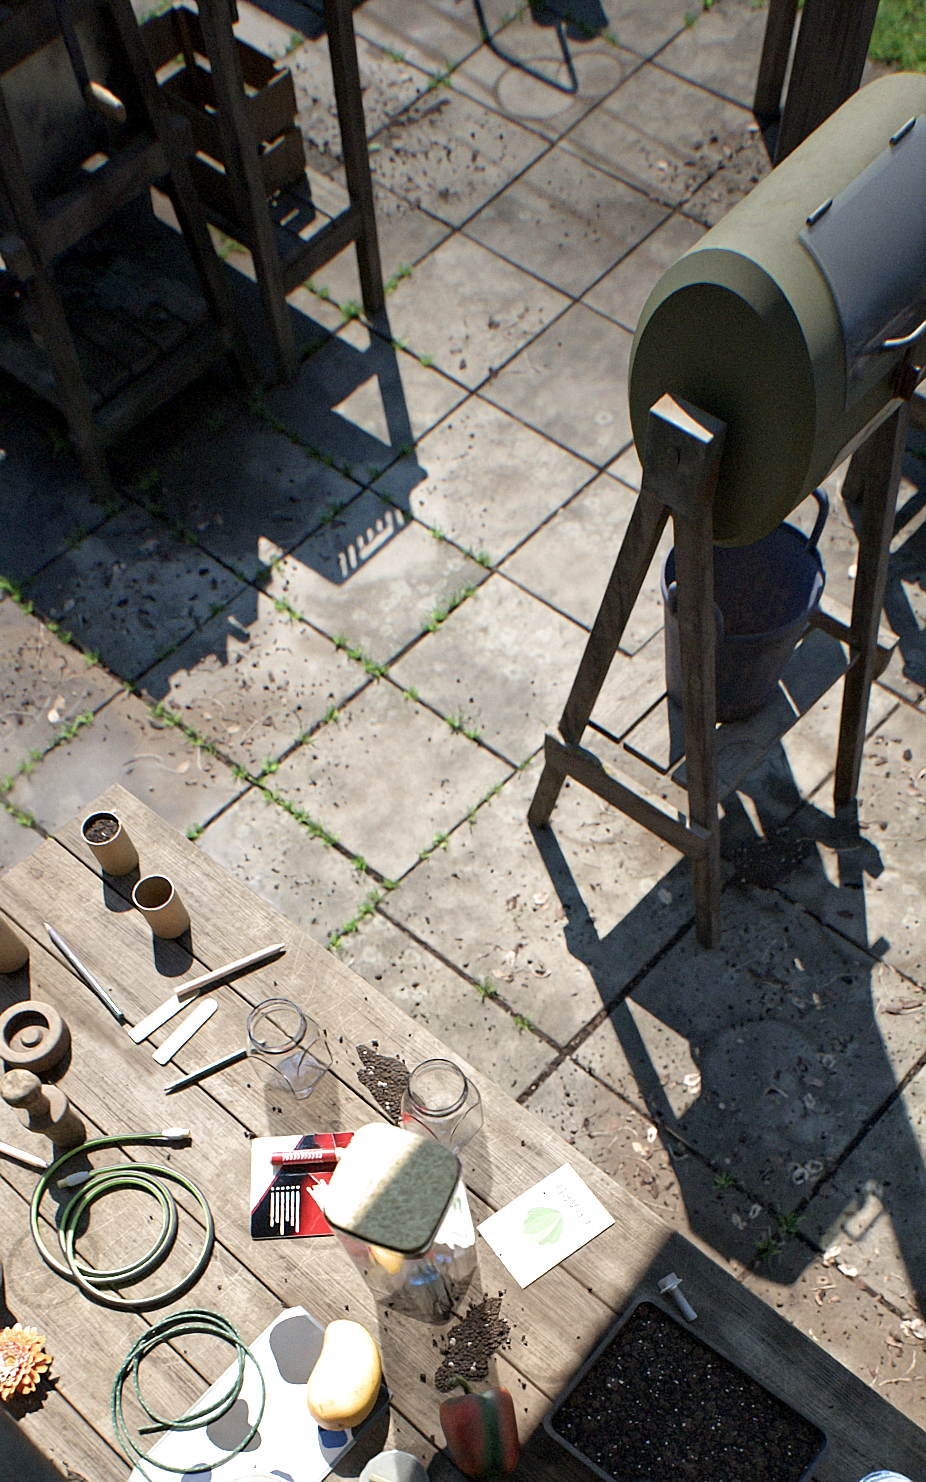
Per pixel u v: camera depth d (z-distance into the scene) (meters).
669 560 1.664
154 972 1.143
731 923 2.048
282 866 2.151
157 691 2.323
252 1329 1.005
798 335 1.153
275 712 2.286
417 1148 0.760
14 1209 1.060
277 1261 1.027
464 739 2.233
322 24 3.055
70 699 2.329
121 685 2.342
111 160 2.147
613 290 2.658
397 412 2.568
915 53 2.838
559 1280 1.004
